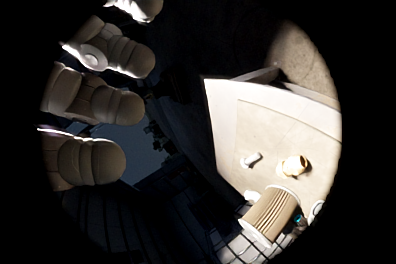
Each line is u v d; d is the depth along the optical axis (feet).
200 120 6.042
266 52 1.348
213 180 11.925
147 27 4.384
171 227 19.870
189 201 25.444
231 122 0.899
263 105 0.526
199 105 5.160
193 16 1.953
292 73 1.144
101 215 9.565
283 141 0.474
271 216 0.443
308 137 0.308
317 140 0.259
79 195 8.366
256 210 0.574
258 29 1.123
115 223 10.532
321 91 0.764
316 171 0.282
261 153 0.701
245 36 1.456
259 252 1.353
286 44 0.903
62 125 6.603
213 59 2.682
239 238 2.062
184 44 3.205
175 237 17.406
